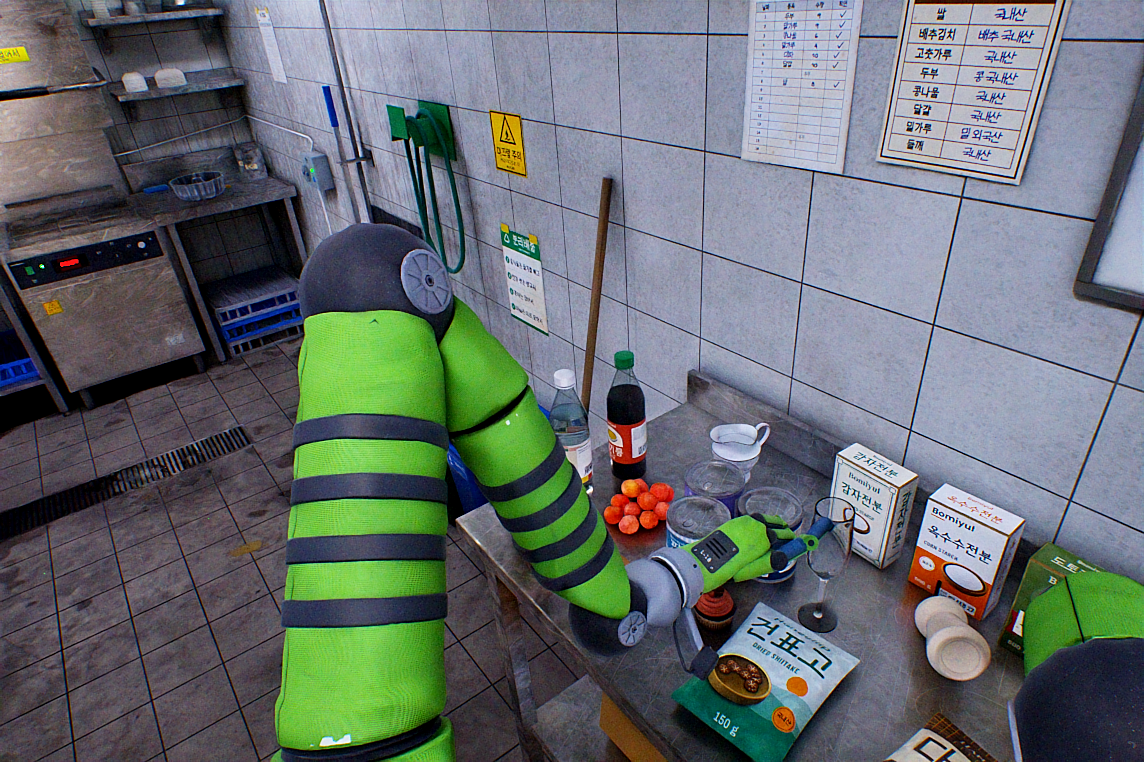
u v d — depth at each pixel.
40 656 2.191
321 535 0.405
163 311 3.524
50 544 2.653
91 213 3.533
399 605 0.402
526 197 1.912
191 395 3.585
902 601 1.071
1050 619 0.393
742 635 0.990
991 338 1.023
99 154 3.635
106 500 2.866
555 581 0.602
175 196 3.708
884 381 1.200
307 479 0.416
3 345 3.765
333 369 0.427
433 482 0.438
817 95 1.102
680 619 1.072
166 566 2.502
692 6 1.234
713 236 1.399
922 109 0.980
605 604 0.618
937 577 1.057
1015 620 0.954
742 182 1.289
